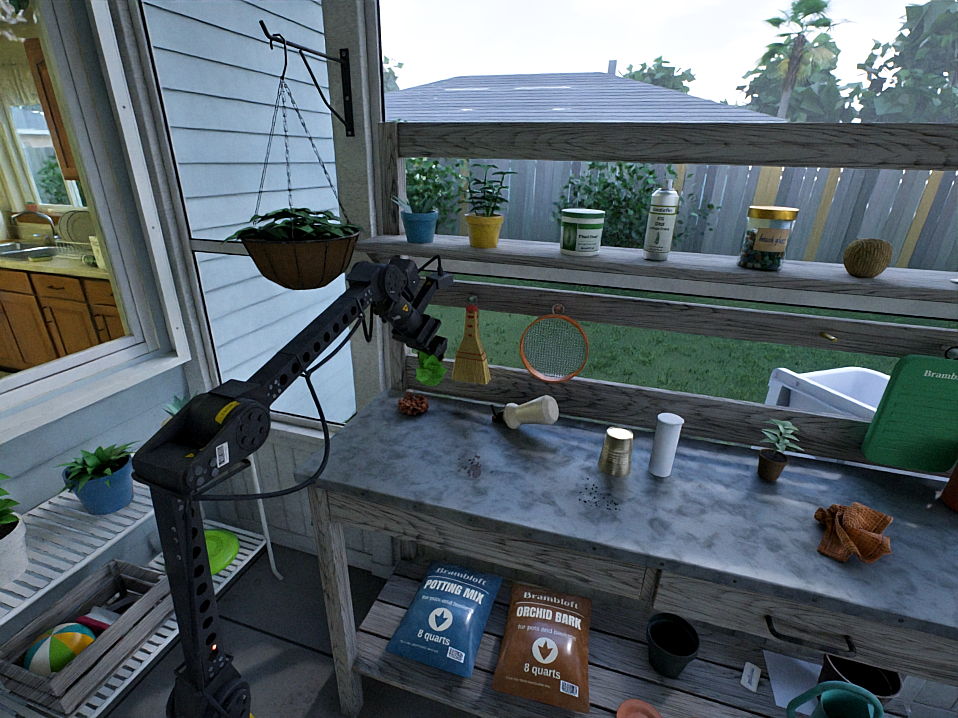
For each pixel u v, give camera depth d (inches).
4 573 40.93
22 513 53.50
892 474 42.51
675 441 40.27
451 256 42.10
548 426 49.34
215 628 23.97
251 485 77.72
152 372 63.09
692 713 48.93
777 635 31.28
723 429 46.78
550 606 56.04
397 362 55.27
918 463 40.59
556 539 35.38
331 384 110.44
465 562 69.24
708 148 38.30
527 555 38.16
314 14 86.75
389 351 55.04
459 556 69.15
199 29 65.44
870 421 42.52
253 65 74.92
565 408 51.30
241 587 72.88
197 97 66.70
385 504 40.90
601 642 56.11
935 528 36.19
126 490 50.34
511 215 324.39
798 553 33.62
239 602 70.41
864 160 35.51
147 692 58.38
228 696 24.80
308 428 69.28
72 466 49.46
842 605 30.25
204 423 22.24
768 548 34.02
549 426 49.34
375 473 41.54
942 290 32.02
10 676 46.52
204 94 67.74
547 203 313.94
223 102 70.92
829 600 30.40
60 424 55.91
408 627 53.97
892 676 47.15
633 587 36.11
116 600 58.91
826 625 31.50
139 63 55.21
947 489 38.83
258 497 21.52
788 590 31.04
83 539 46.46
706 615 34.21
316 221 41.89
